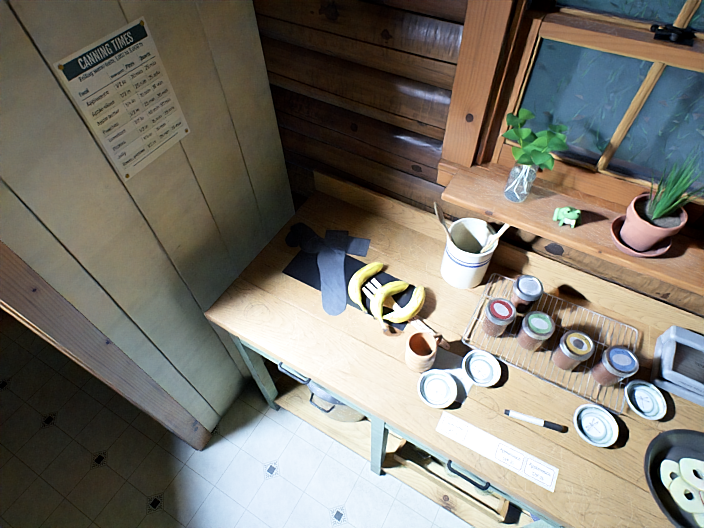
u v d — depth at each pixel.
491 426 1.033
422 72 1.033
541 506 0.934
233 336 1.375
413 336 1.090
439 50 0.968
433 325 1.196
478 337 1.154
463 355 1.142
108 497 1.776
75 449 1.890
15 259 0.850
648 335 1.166
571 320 1.197
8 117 0.759
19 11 0.714
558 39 0.867
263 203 1.542
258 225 1.571
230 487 1.785
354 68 1.140
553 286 1.259
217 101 1.159
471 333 1.179
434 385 1.084
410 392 1.086
